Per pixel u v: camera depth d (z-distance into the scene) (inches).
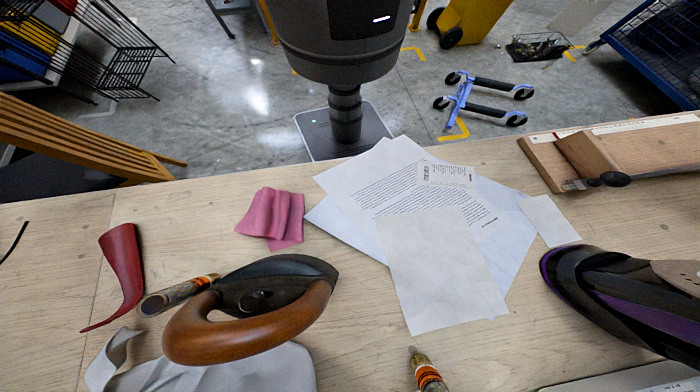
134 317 9.56
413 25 71.21
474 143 13.45
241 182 12.28
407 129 55.65
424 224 11.26
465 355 9.06
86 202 11.74
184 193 11.98
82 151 26.34
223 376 8.35
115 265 10.11
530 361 8.99
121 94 60.07
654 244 10.98
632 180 11.88
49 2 55.50
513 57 67.27
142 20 74.04
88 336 9.27
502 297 9.92
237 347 4.41
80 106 58.22
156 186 12.15
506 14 76.63
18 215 11.42
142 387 7.31
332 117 32.66
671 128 13.36
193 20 74.20
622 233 11.20
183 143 53.52
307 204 11.76
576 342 9.27
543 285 10.18
